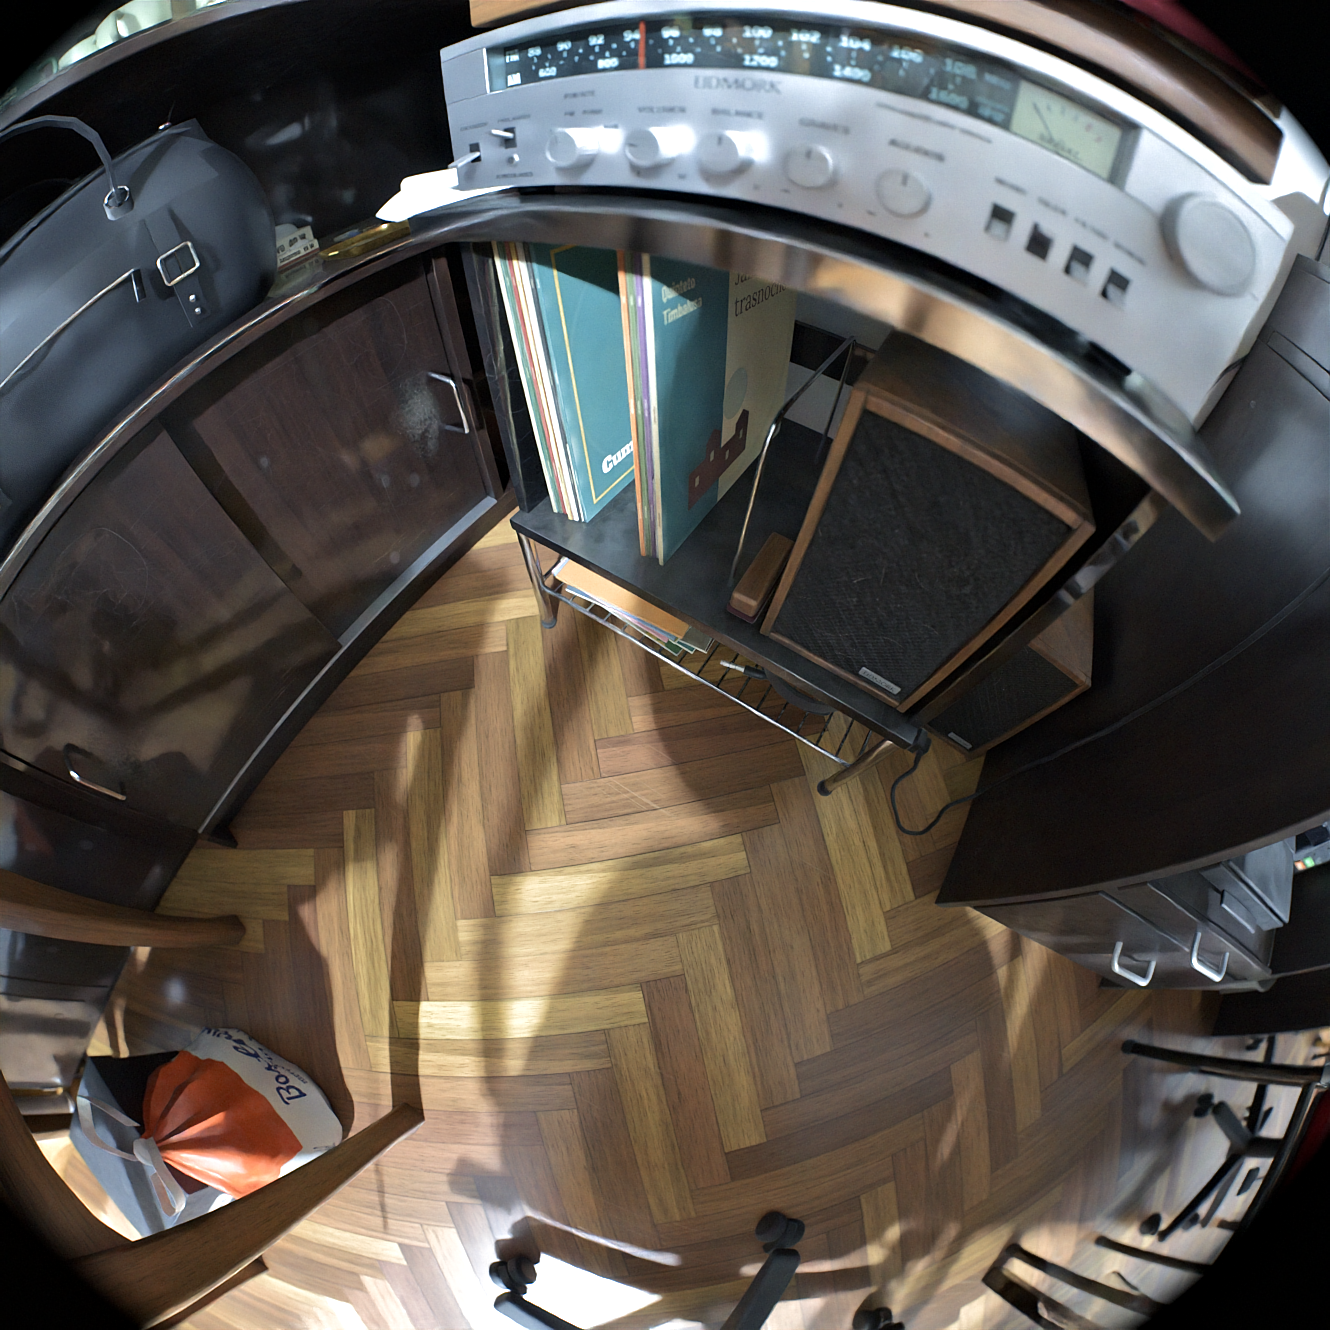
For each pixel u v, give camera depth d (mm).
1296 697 109
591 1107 407
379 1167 322
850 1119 379
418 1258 231
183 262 182
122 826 349
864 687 425
